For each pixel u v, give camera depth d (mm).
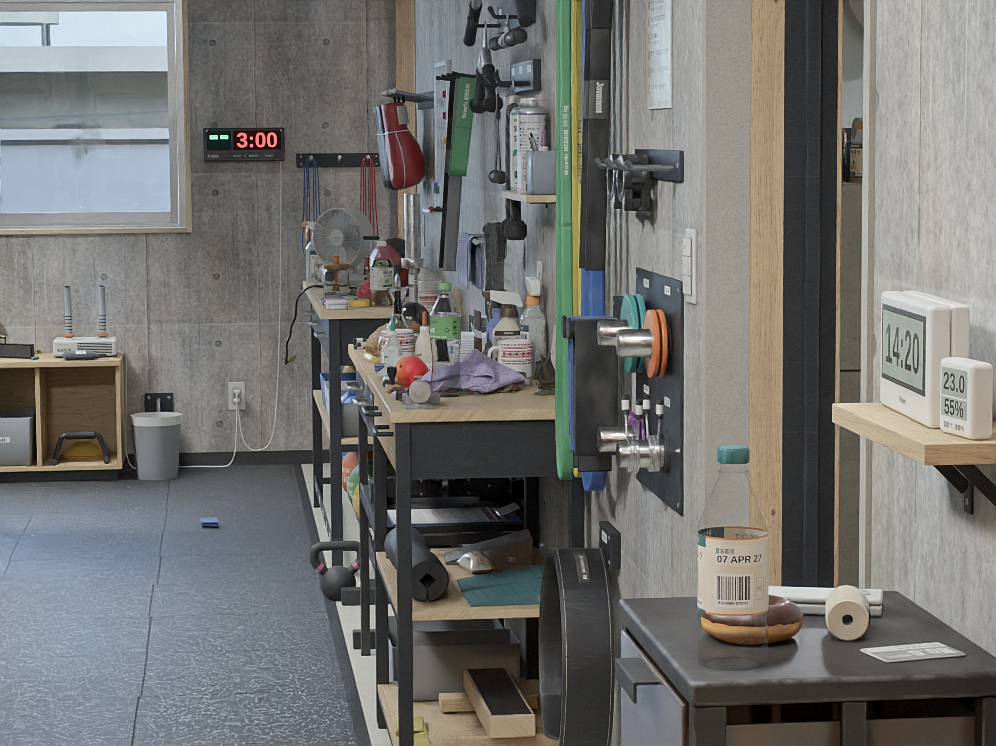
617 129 4501
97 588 7392
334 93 9995
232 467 10045
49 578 7564
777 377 3701
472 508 5934
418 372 5203
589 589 4527
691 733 2242
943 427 2237
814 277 3681
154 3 9957
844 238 4955
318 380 8904
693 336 3813
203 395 10060
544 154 5098
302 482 9593
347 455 8163
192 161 9955
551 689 4796
